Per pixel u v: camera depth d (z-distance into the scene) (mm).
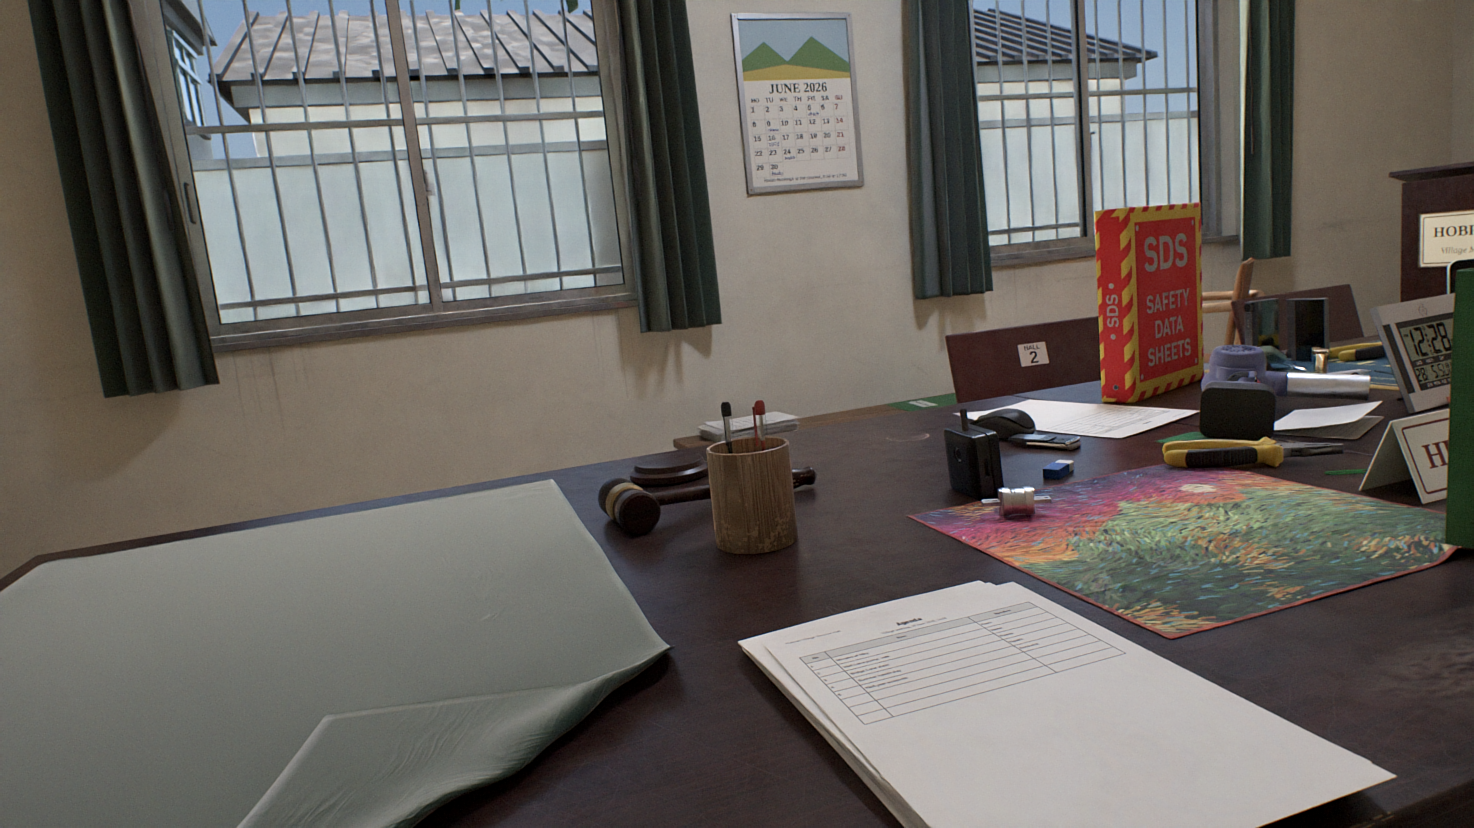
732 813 459
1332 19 4188
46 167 2627
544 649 689
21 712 669
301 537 1105
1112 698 507
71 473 2732
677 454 1265
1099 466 1065
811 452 1303
